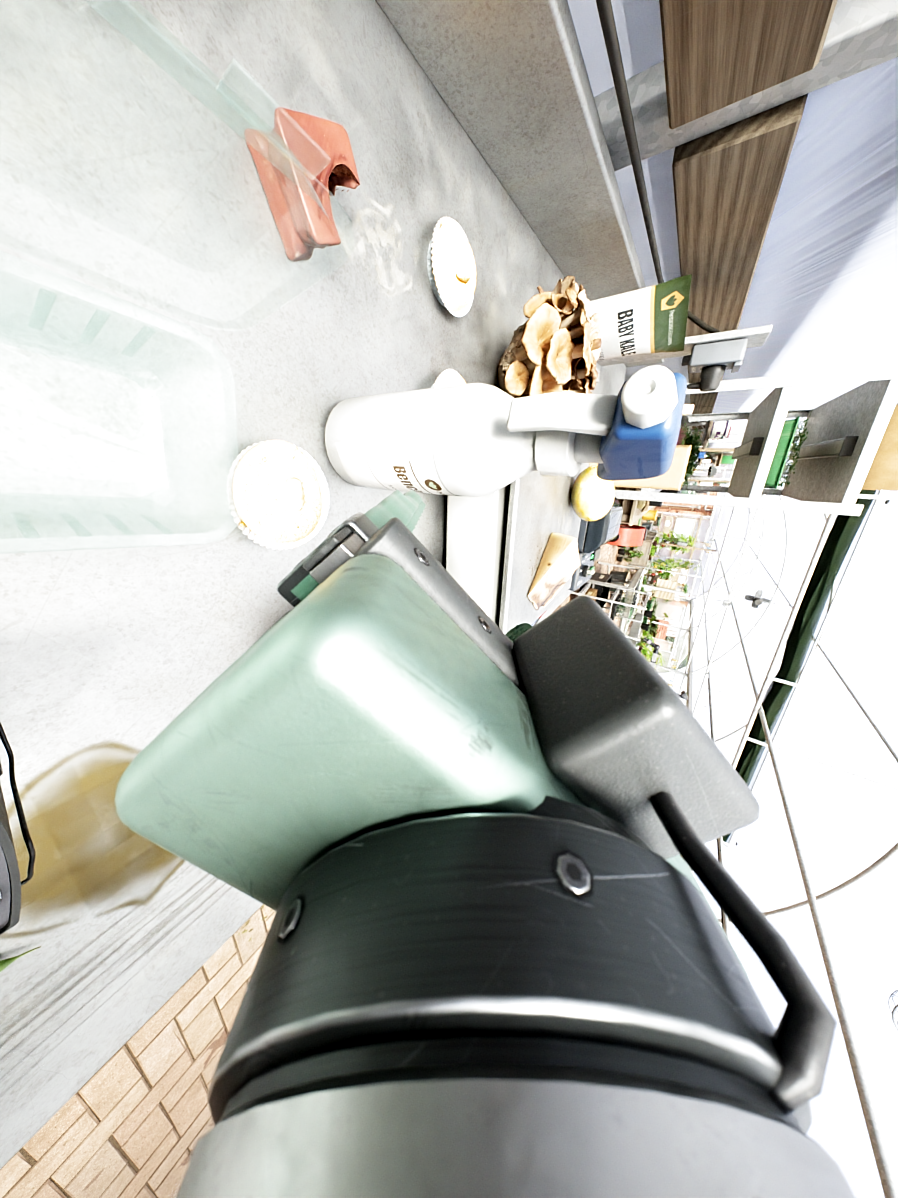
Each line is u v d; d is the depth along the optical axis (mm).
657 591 5916
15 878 101
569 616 72
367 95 235
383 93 244
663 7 265
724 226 503
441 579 71
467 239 347
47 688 167
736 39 284
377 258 267
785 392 1142
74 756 180
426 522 388
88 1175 1092
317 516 254
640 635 13141
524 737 50
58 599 164
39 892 180
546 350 375
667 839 54
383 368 294
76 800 184
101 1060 222
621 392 138
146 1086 1190
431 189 297
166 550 195
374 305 274
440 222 299
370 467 244
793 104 346
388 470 236
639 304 447
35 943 183
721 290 684
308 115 183
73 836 187
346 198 238
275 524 227
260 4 180
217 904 269
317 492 249
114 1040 226
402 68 252
